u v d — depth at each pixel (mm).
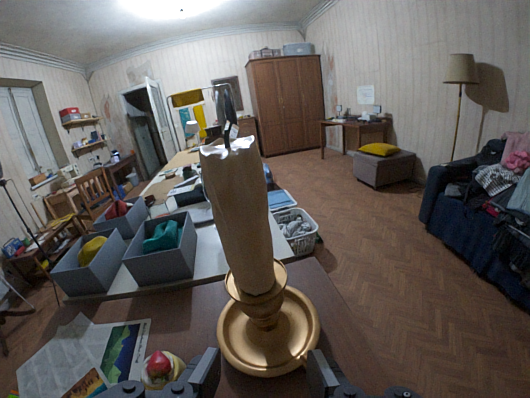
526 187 630
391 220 1693
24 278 1483
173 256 463
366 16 2064
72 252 532
